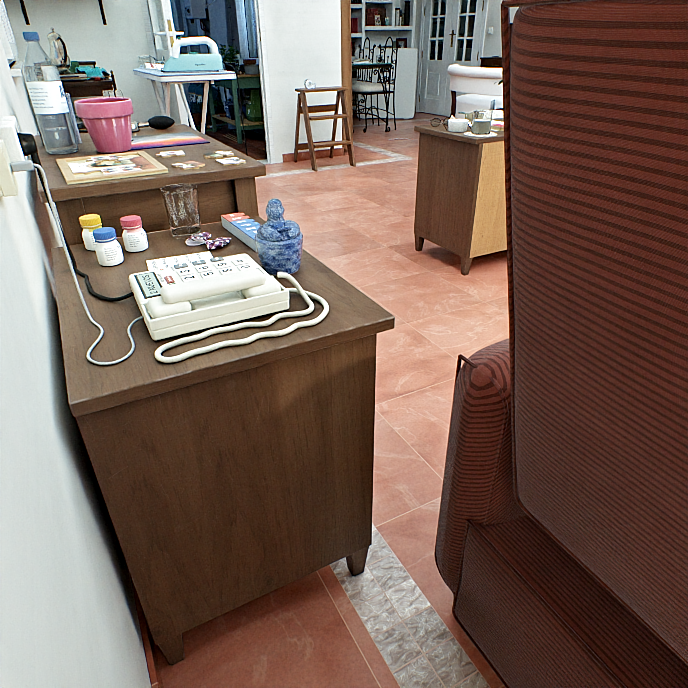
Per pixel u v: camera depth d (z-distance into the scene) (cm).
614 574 57.8
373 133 628.2
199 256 99.4
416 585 107.0
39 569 35.2
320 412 81.6
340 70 472.0
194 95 751.8
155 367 65.9
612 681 60.9
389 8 745.9
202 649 96.3
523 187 43.7
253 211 132.1
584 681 64.9
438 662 93.7
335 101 482.8
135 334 73.5
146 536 76.3
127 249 102.3
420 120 723.3
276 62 443.4
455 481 79.9
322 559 99.3
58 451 57.0
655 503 46.3
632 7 29.9
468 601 86.6
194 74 235.7
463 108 526.4
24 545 33.2
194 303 75.1
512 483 75.9
